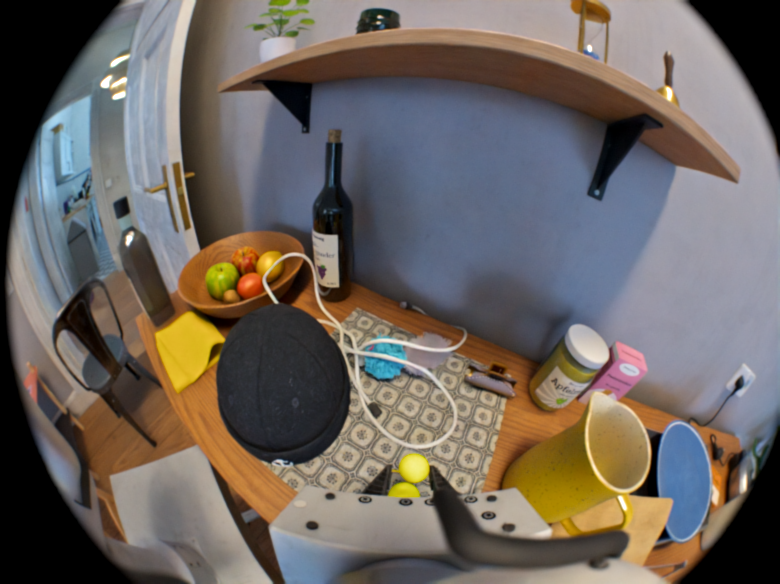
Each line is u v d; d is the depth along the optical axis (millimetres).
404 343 342
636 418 150
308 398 227
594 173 253
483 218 373
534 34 184
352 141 406
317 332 283
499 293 424
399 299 547
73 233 869
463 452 277
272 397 206
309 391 230
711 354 210
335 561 60
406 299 537
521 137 283
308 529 70
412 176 393
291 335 253
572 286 349
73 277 979
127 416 509
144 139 409
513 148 297
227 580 100
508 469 247
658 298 267
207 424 237
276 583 136
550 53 114
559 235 325
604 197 261
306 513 83
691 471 124
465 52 157
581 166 260
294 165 497
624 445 154
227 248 500
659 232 229
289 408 210
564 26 153
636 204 236
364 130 385
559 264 345
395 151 382
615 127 191
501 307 435
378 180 425
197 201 878
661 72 105
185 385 267
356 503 100
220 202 753
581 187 274
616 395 298
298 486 212
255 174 577
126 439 535
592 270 319
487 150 316
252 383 205
